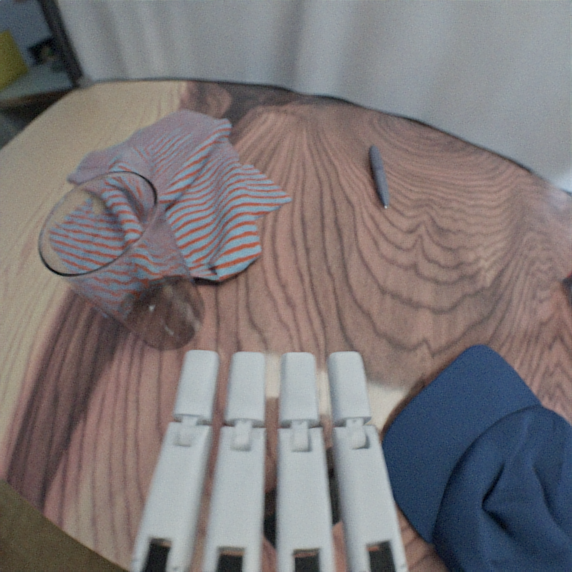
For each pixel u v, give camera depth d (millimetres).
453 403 194
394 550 51
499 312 257
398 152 378
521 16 205
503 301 264
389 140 393
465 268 283
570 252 309
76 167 355
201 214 297
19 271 267
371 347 239
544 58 236
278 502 67
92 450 188
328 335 244
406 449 187
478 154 403
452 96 368
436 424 188
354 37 347
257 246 271
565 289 275
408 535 162
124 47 438
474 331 247
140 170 276
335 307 257
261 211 303
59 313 245
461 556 119
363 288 267
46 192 331
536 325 250
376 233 299
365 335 245
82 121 427
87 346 231
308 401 94
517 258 294
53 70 717
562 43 201
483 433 175
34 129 433
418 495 169
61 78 685
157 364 227
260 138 378
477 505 140
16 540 596
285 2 323
